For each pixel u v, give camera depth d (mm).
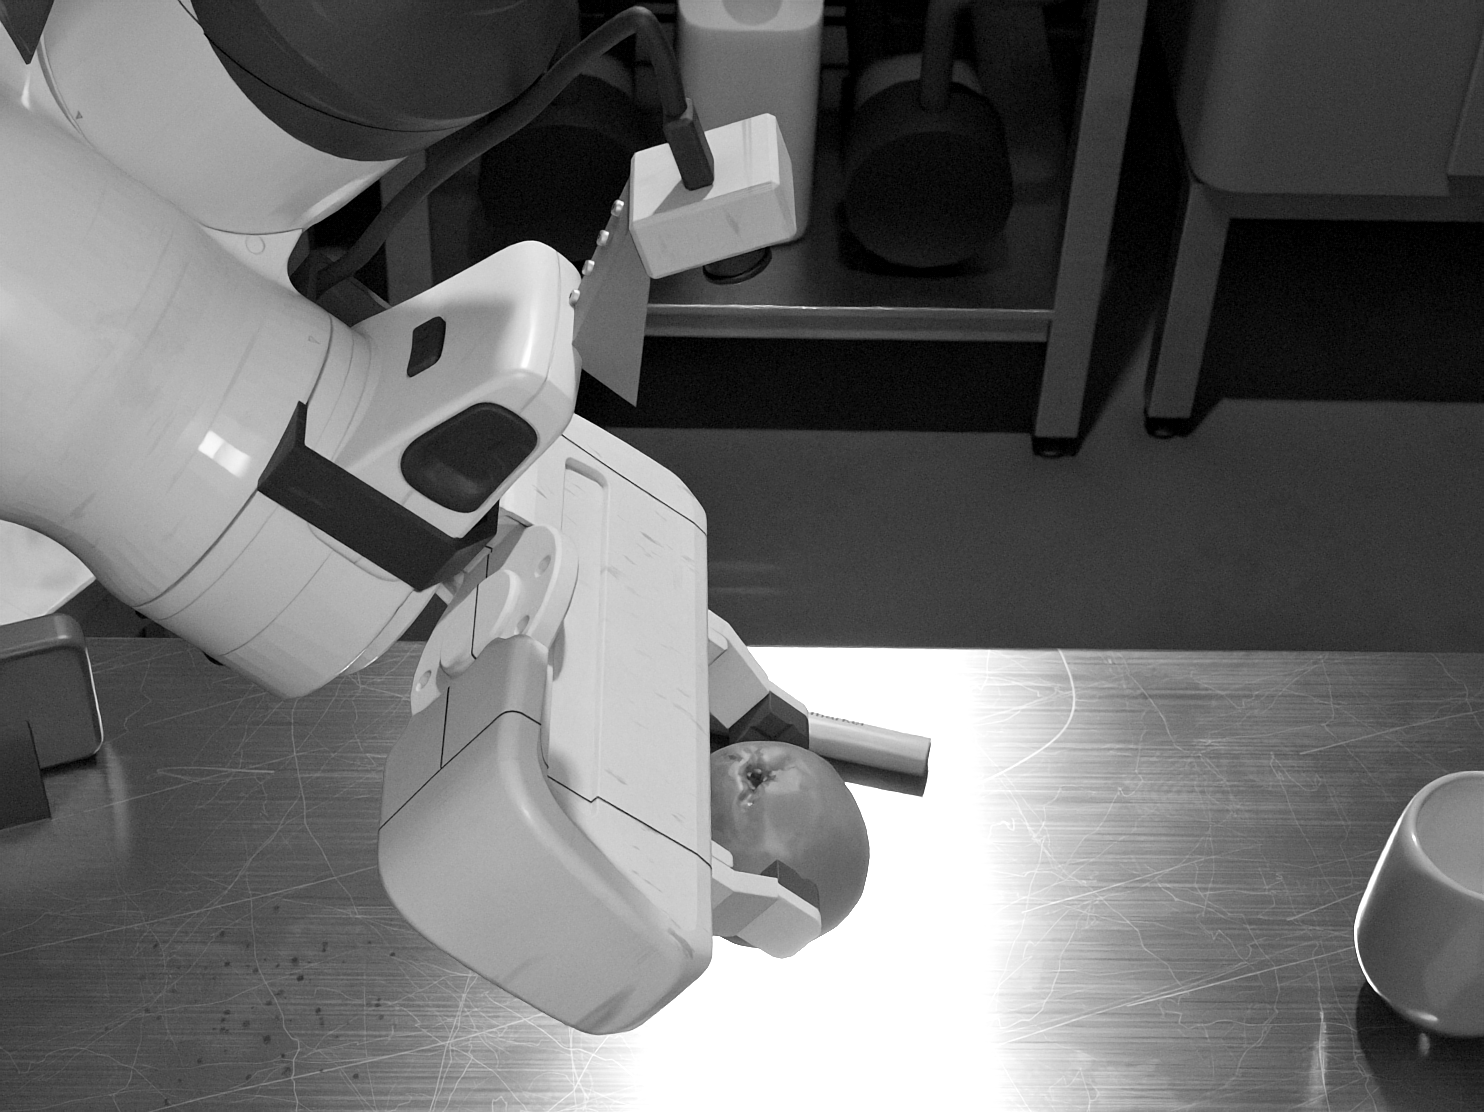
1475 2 2153
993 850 973
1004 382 2563
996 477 2463
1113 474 2471
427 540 625
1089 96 2199
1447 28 2170
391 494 624
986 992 927
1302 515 2437
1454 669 1047
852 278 2382
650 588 727
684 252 606
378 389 638
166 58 609
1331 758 1011
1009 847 975
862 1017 917
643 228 602
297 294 659
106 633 1196
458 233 2414
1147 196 2789
